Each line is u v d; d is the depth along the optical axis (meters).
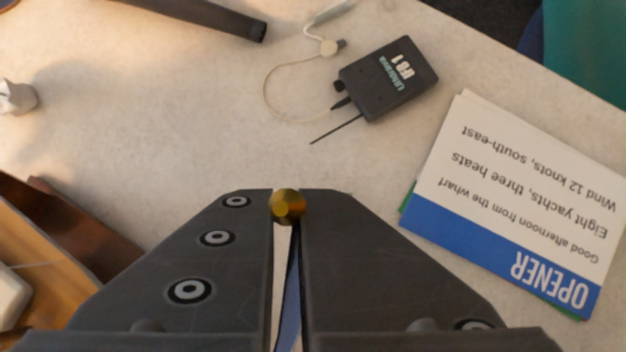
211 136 0.424
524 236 0.383
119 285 0.079
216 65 0.440
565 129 0.407
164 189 0.415
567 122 0.408
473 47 0.430
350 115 0.421
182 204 0.411
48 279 0.249
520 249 0.381
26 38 0.461
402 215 0.394
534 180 0.394
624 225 0.381
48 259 0.252
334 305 0.074
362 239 0.097
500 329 0.057
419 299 0.075
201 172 0.417
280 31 0.444
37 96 0.445
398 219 0.398
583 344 0.364
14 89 0.420
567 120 0.409
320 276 0.082
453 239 0.387
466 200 0.393
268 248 0.093
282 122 0.423
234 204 0.114
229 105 0.430
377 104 0.401
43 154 0.430
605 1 0.640
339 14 0.445
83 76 0.446
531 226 0.385
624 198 0.385
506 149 0.401
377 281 0.081
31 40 0.460
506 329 0.057
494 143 0.403
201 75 0.438
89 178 0.422
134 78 0.442
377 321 0.069
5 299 0.233
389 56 0.411
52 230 0.398
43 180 0.424
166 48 0.447
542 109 0.413
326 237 0.098
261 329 0.068
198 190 0.413
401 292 0.077
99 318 0.069
